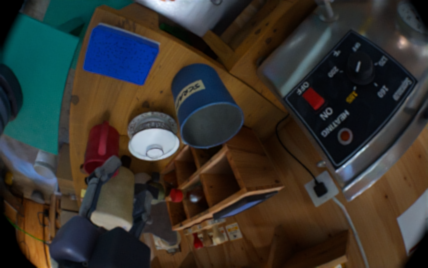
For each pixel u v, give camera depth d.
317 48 0.203
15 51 0.122
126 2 0.657
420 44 0.061
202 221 0.366
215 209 0.311
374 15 0.120
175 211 0.453
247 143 0.407
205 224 0.350
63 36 0.204
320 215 0.393
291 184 0.502
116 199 0.261
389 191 0.246
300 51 0.226
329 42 0.187
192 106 0.214
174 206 0.464
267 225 0.518
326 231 0.358
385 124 0.099
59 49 0.219
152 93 0.295
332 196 0.363
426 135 0.169
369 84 0.116
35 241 1.124
